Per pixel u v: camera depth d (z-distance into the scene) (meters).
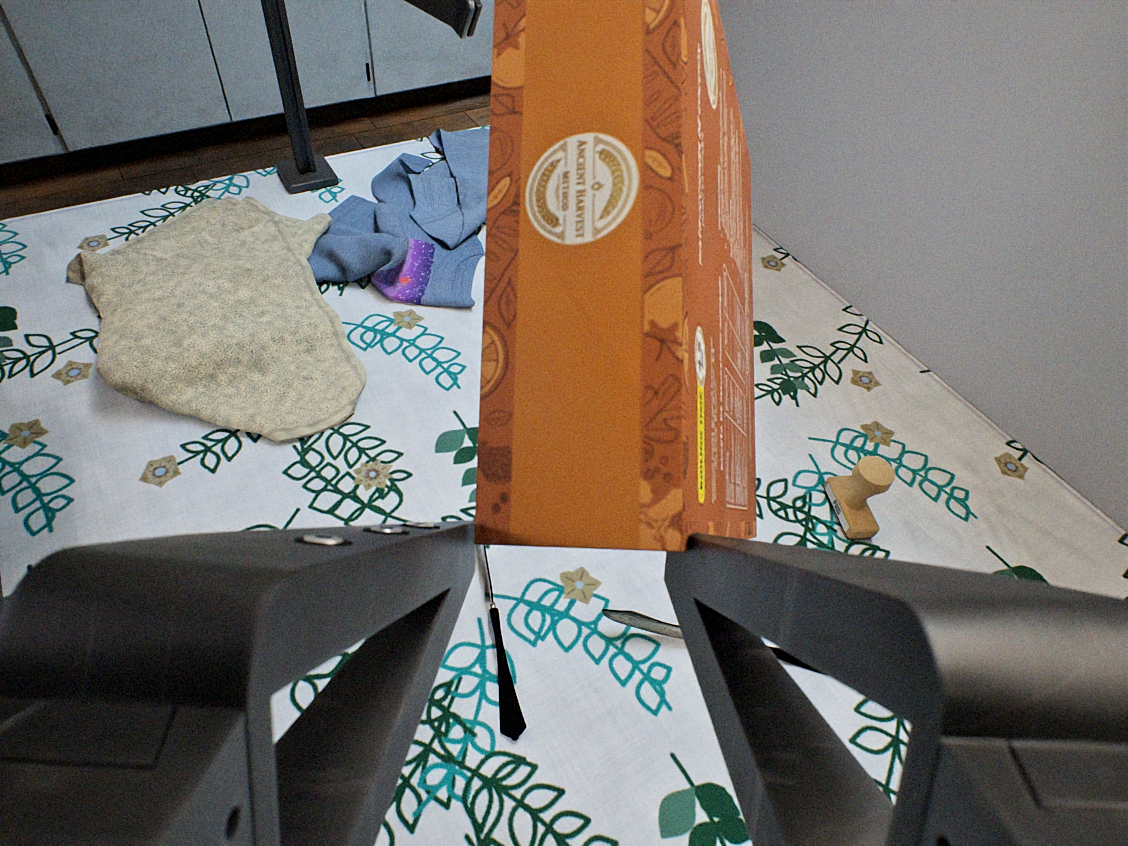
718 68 0.170
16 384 0.635
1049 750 0.051
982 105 0.621
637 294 0.119
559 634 0.528
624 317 0.119
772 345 0.762
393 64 2.387
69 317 0.695
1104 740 0.052
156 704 0.051
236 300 0.676
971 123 0.634
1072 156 0.575
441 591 0.106
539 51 0.132
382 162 0.927
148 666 0.051
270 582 0.055
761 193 0.881
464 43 2.472
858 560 0.083
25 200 2.063
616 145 0.124
